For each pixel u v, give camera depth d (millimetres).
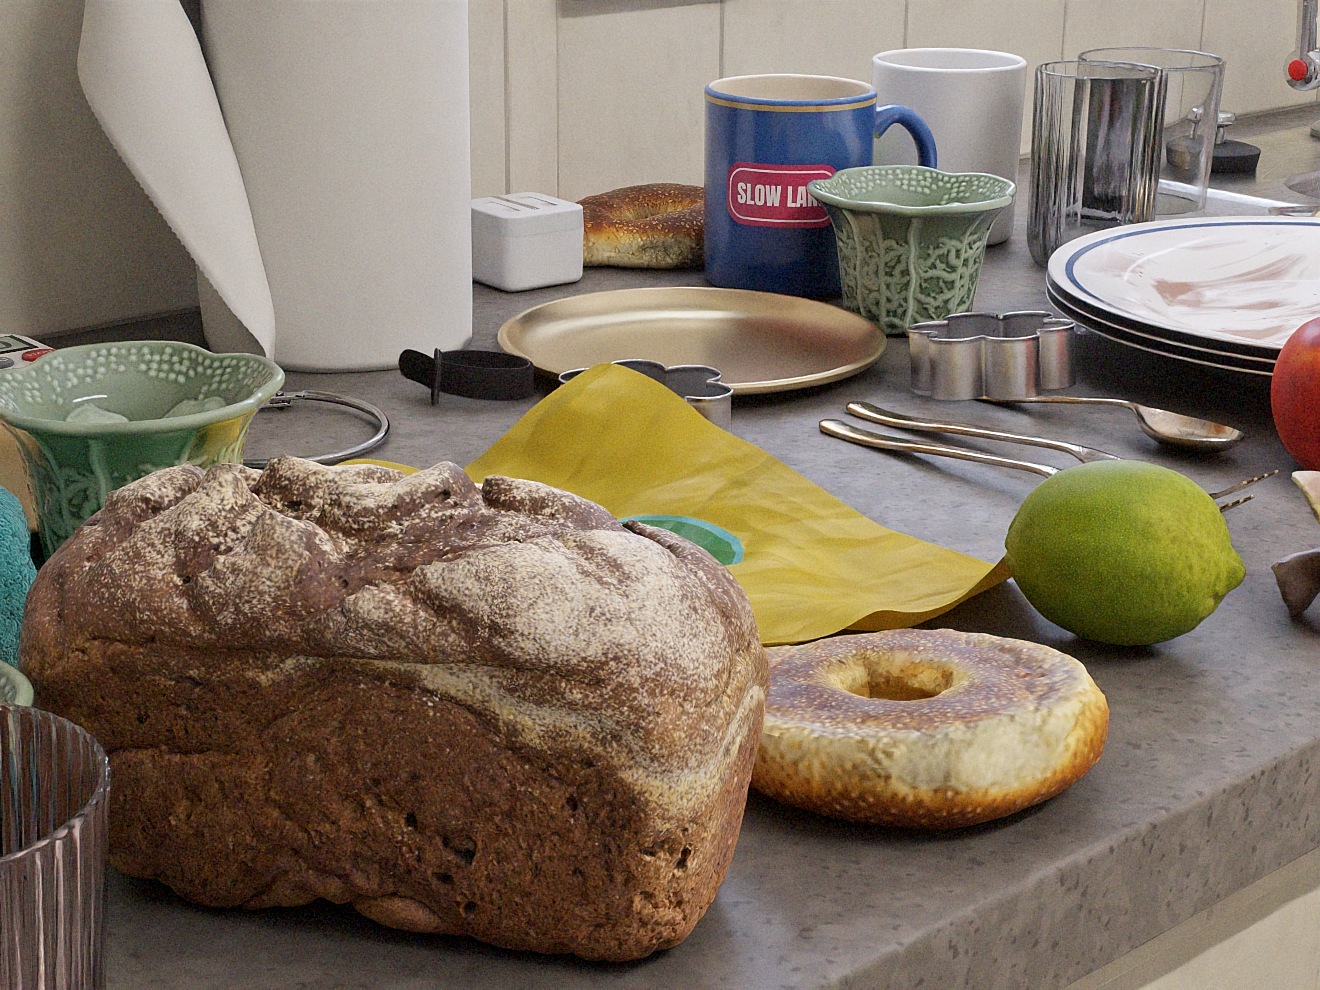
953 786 571
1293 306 1045
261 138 955
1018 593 748
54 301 1034
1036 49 1458
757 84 1153
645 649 488
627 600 491
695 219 1169
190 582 506
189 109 938
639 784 494
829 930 540
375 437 884
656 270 1170
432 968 522
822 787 576
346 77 944
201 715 515
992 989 564
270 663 505
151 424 684
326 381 973
